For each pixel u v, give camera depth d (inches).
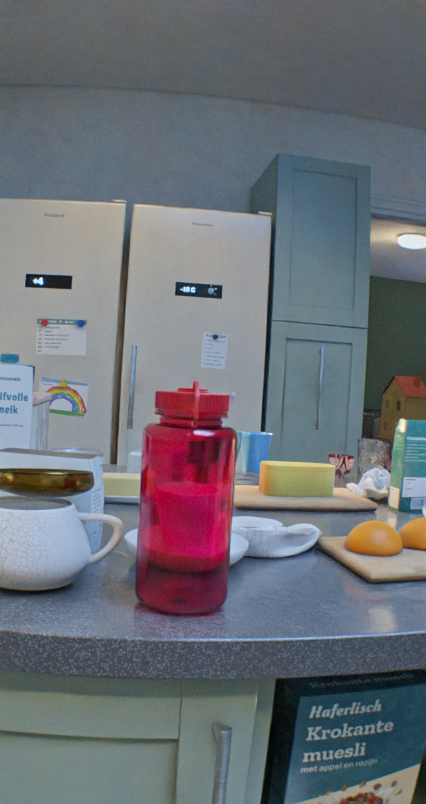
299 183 114.10
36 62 119.70
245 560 31.88
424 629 22.49
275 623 23.19
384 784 28.62
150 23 103.70
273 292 114.08
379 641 22.12
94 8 98.28
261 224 111.81
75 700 21.86
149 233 109.83
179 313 110.95
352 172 114.78
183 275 110.75
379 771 28.51
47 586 24.60
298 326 114.82
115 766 22.44
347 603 25.63
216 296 111.45
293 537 32.88
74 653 20.95
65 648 20.91
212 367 111.90
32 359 108.63
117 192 134.41
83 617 22.65
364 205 115.26
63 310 108.84
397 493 46.46
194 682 22.29
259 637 21.75
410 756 28.77
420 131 141.13
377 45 104.36
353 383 116.33
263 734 23.50
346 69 116.14
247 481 57.39
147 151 134.68
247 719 22.58
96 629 21.60
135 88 133.30
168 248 110.28
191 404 23.41
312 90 128.18
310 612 24.48
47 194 132.83
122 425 110.72
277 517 42.89
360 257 115.55
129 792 22.55
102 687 21.95
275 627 22.77
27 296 108.08
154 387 111.03
